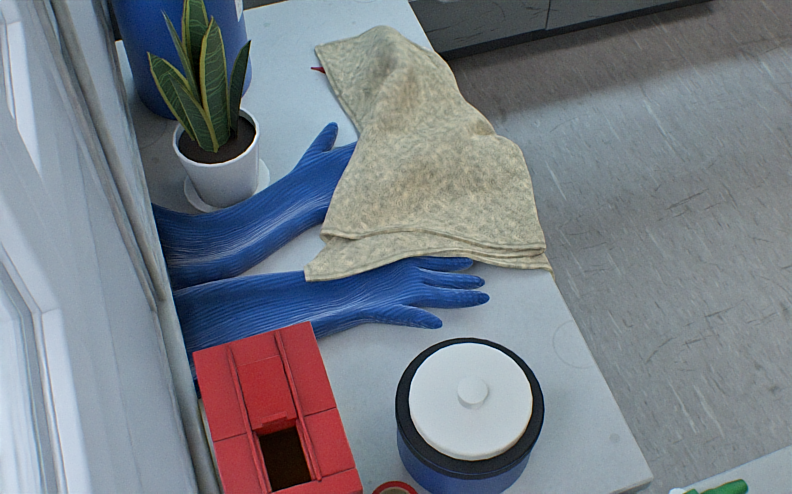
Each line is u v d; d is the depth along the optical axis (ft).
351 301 3.643
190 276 3.663
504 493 3.242
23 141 1.405
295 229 3.820
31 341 1.089
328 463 2.637
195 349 3.533
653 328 7.021
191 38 3.411
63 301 1.392
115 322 1.973
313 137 4.187
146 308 2.860
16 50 1.559
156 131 4.207
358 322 3.593
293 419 2.710
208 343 3.549
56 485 1.006
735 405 6.648
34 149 1.493
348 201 3.824
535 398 3.129
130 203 2.658
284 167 4.086
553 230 7.544
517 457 3.007
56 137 1.806
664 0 8.625
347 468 2.630
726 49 8.799
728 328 7.020
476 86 8.470
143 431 1.927
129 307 2.354
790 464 3.296
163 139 4.179
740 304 7.144
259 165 4.037
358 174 3.864
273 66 4.447
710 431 6.531
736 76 8.588
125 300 2.303
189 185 3.973
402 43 4.200
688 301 7.160
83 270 1.700
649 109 8.326
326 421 2.712
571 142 8.089
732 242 7.485
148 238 3.163
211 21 3.214
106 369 1.647
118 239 2.553
